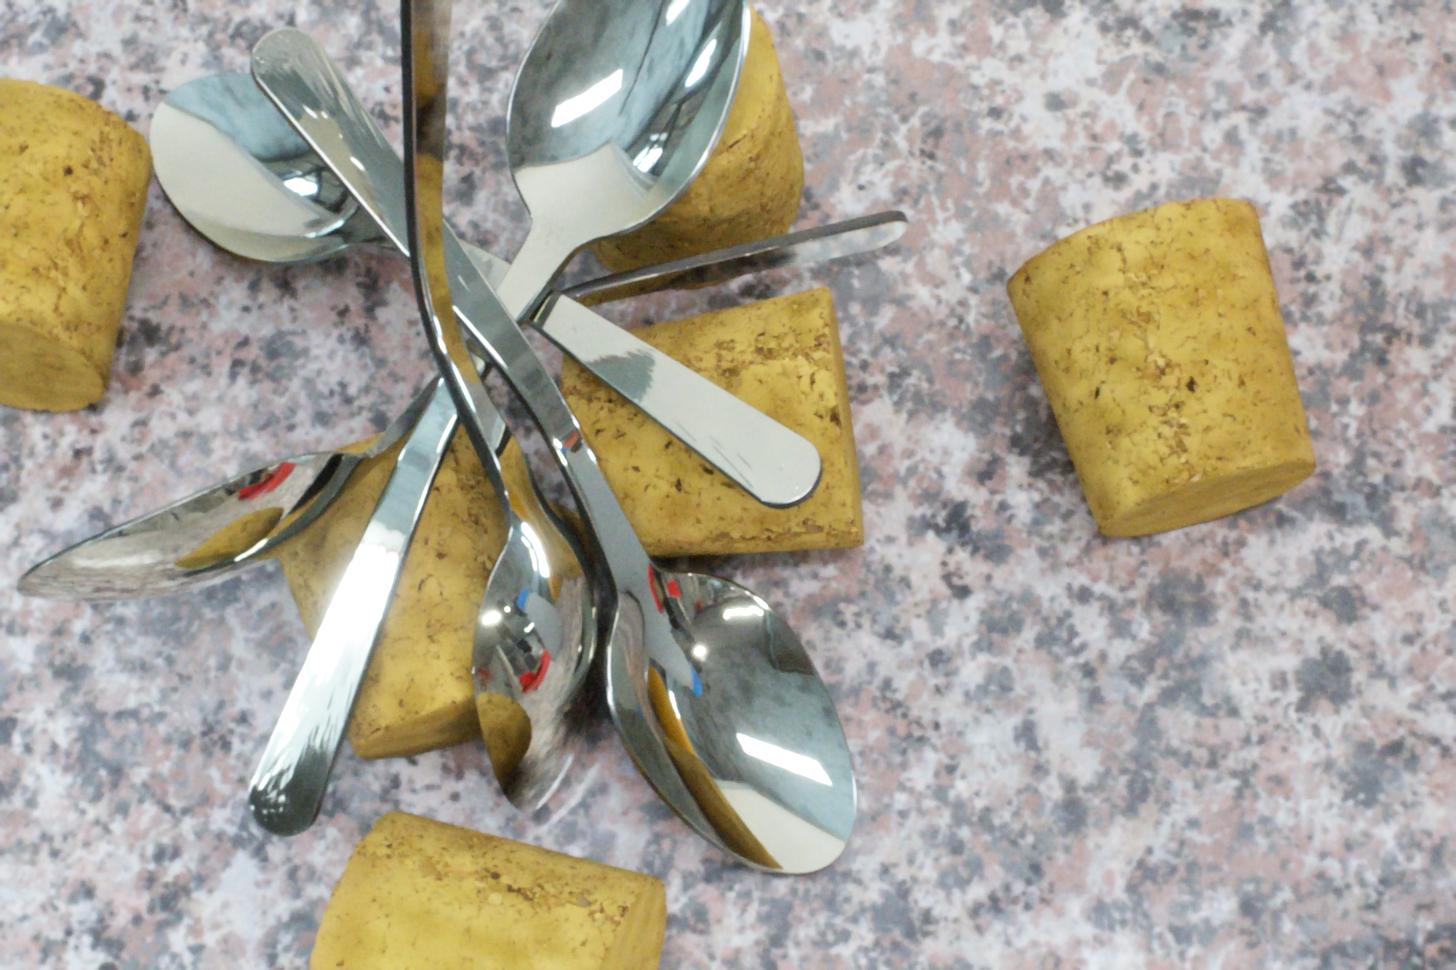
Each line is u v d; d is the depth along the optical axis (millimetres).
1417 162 417
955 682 397
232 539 351
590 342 371
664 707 388
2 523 415
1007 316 414
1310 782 389
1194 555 401
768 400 374
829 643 400
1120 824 389
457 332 361
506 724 371
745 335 380
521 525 366
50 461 417
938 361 413
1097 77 425
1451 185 416
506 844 369
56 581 347
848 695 398
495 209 425
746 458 359
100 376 401
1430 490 401
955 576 402
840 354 399
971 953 385
